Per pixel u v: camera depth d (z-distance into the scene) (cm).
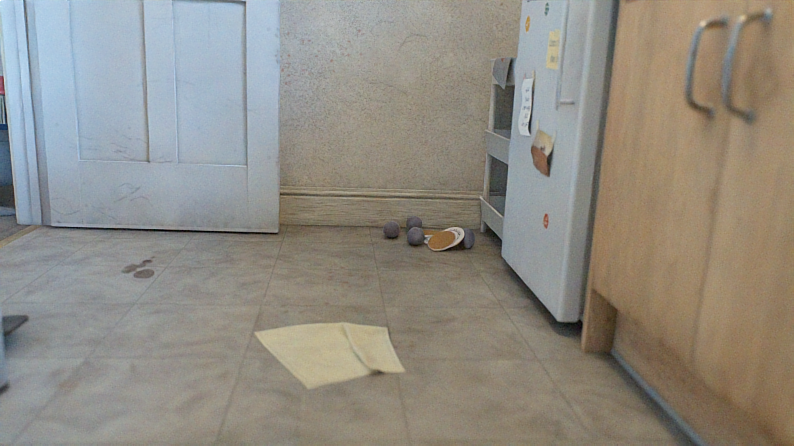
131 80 215.7
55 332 139.8
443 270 195.9
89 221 224.3
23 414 107.4
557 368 133.1
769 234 81.5
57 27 209.6
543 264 159.2
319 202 242.7
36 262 186.6
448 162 245.2
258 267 190.9
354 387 121.4
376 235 234.1
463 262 205.2
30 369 122.9
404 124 240.6
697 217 97.7
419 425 109.3
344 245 218.9
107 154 220.8
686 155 101.2
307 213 243.3
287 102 235.3
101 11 210.4
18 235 212.5
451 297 172.6
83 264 186.6
